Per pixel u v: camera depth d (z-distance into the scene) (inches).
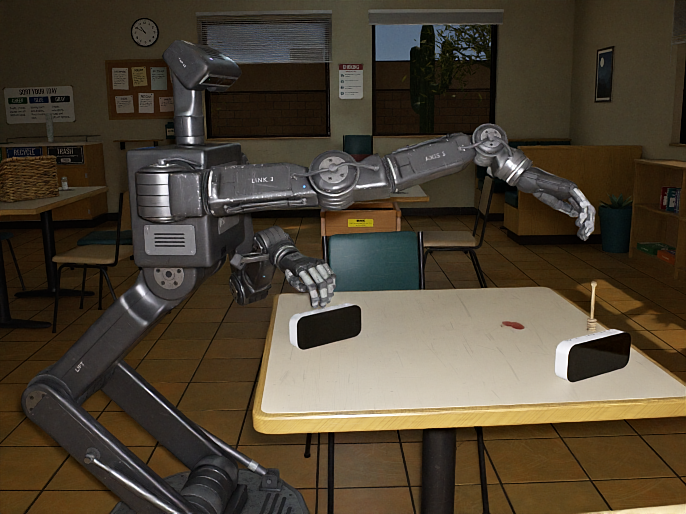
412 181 47.38
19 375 125.56
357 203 146.94
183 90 54.36
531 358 50.24
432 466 57.50
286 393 44.55
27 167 153.81
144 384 66.32
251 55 302.81
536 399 42.96
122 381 66.25
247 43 301.67
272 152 313.63
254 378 123.60
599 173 239.35
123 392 66.49
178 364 130.95
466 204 320.18
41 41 301.31
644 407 42.29
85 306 172.37
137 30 300.11
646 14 231.96
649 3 229.36
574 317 60.18
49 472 90.49
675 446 95.20
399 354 51.57
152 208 46.51
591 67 284.31
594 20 279.27
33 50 302.07
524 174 46.85
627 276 196.50
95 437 56.36
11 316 163.98
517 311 62.32
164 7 299.27
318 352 52.26
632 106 245.74
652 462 90.95
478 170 310.98
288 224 299.98
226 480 63.74
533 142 309.61
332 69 306.22
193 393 117.03
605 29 268.16
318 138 311.93
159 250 52.34
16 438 100.30
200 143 55.40
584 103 293.59
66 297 181.42
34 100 306.66
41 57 302.79
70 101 307.08
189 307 170.55
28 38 300.91
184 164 49.84
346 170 46.29
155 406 66.42
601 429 101.14
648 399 42.58
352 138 306.03
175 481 70.14
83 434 56.43
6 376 125.27
